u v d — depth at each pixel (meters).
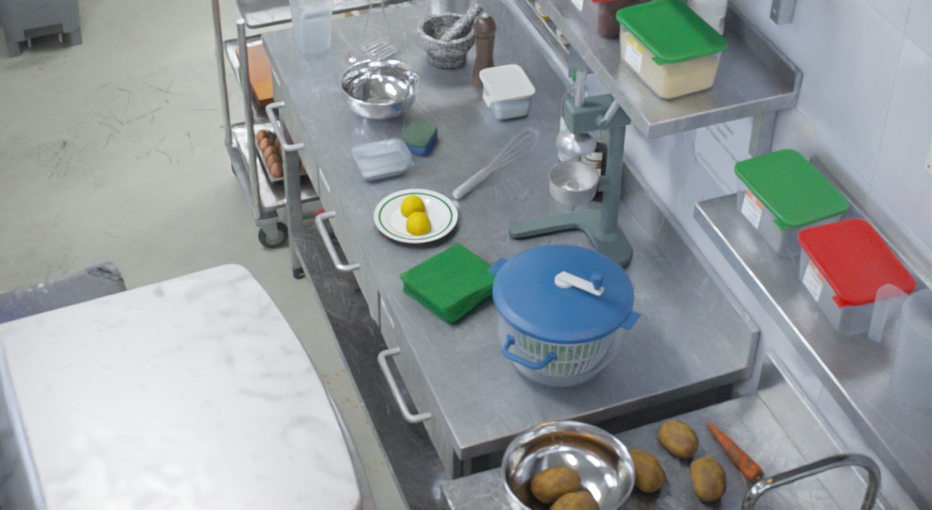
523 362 2.664
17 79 5.238
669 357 2.849
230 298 2.851
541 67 3.629
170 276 4.337
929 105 2.112
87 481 2.442
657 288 3.023
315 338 4.121
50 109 5.077
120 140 4.924
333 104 3.590
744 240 2.331
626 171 3.229
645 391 2.770
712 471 2.569
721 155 2.806
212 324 2.787
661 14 2.497
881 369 2.079
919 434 1.968
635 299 2.994
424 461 3.480
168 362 2.696
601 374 2.810
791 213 2.254
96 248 4.441
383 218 3.192
